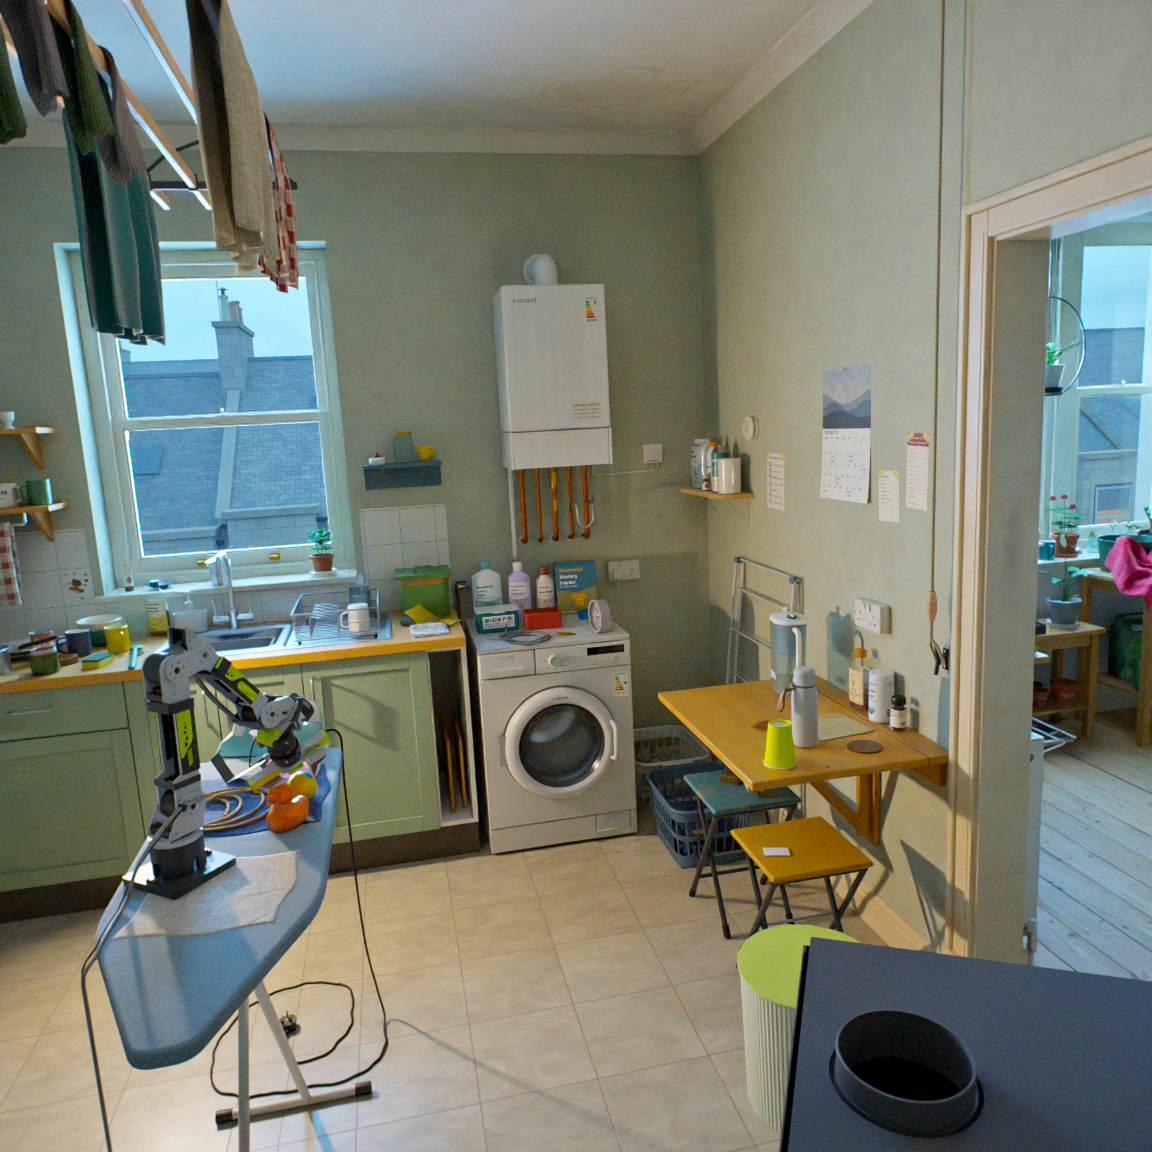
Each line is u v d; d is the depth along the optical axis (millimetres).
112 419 3682
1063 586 4287
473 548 3857
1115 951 2686
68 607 3534
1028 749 2289
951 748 2337
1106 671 4691
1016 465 2150
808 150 2865
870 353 2608
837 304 2769
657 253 3828
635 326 3858
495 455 3814
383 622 3621
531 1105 2197
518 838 3474
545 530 3914
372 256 3581
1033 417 2139
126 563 3618
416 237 3606
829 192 2759
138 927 1482
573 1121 2140
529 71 2990
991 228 2031
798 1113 948
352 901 3192
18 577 3323
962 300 2139
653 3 2542
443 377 3716
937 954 1207
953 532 2295
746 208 3368
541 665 3376
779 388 3222
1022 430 2138
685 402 3960
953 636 2287
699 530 4070
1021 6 1908
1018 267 2068
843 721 2641
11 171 3265
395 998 2636
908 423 2450
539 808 3471
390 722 3297
